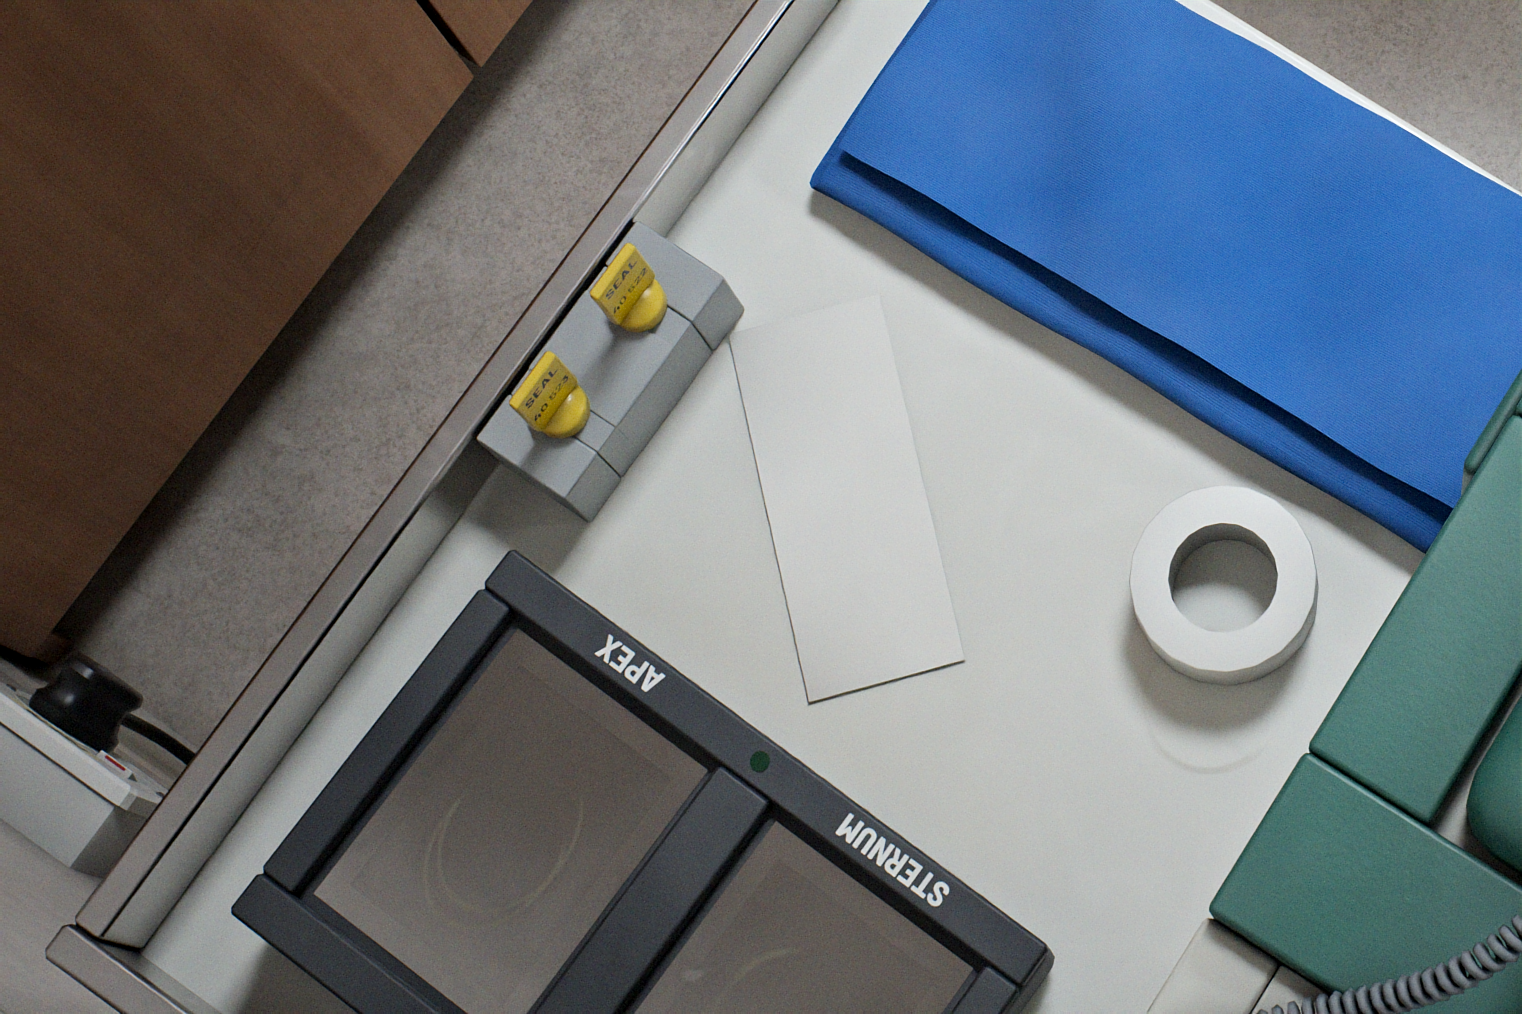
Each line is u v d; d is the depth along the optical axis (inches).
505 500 41.62
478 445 40.76
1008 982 38.14
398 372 83.17
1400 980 31.06
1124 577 41.19
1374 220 41.51
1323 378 41.05
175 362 76.34
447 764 39.28
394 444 82.62
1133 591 40.09
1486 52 85.24
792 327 42.17
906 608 41.06
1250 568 41.19
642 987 38.48
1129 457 41.65
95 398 73.91
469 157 84.86
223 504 82.23
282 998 39.82
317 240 79.37
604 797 39.13
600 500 41.34
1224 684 40.64
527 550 41.42
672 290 40.93
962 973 38.45
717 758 38.97
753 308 42.32
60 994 43.43
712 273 40.98
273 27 71.99
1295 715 40.63
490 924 38.71
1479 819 31.94
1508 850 31.83
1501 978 31.65
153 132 69.91
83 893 52.93
